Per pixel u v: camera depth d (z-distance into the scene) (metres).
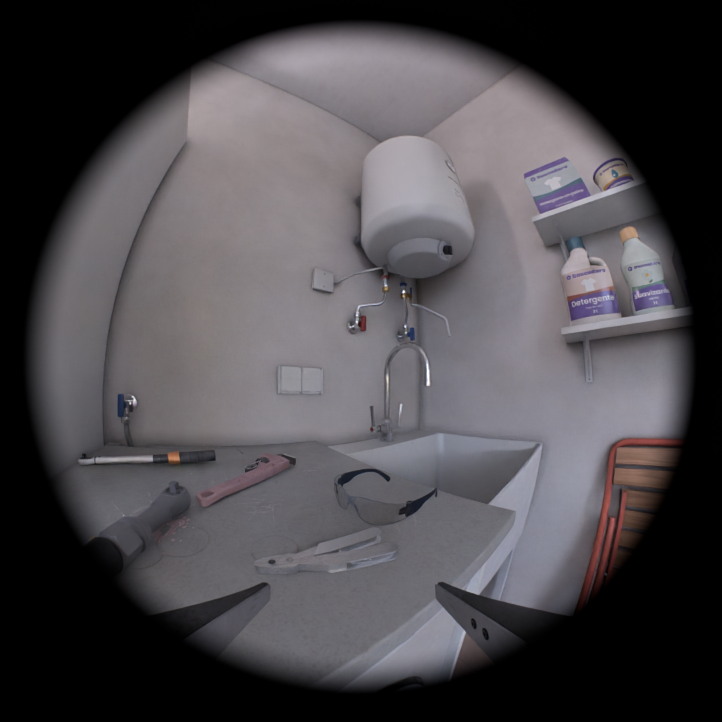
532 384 0.651
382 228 0.663
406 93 0.794
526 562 0.505
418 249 0.683
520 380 0.689
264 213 0.687
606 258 0.428
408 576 0.148
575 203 0.382
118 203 0.279
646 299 0.287
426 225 0.620
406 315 0.943
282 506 0.282
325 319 0.802
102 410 0.356
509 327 0.737
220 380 0.576
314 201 0.818
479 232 0.835
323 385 0.772
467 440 0.807
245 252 0.644
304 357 0.741
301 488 0.352
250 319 0.645
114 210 0.274
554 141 0.484
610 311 0.366
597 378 0.465
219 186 0.583
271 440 0.643
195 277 0.547
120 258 0.369
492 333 0.794
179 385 0.503
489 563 0.329
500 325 0.767
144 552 0.116
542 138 0.519
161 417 0.460
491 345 0.795
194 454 0.379
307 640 0.080
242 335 0.627
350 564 0.167
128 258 0.415
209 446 0.527
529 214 0.640
